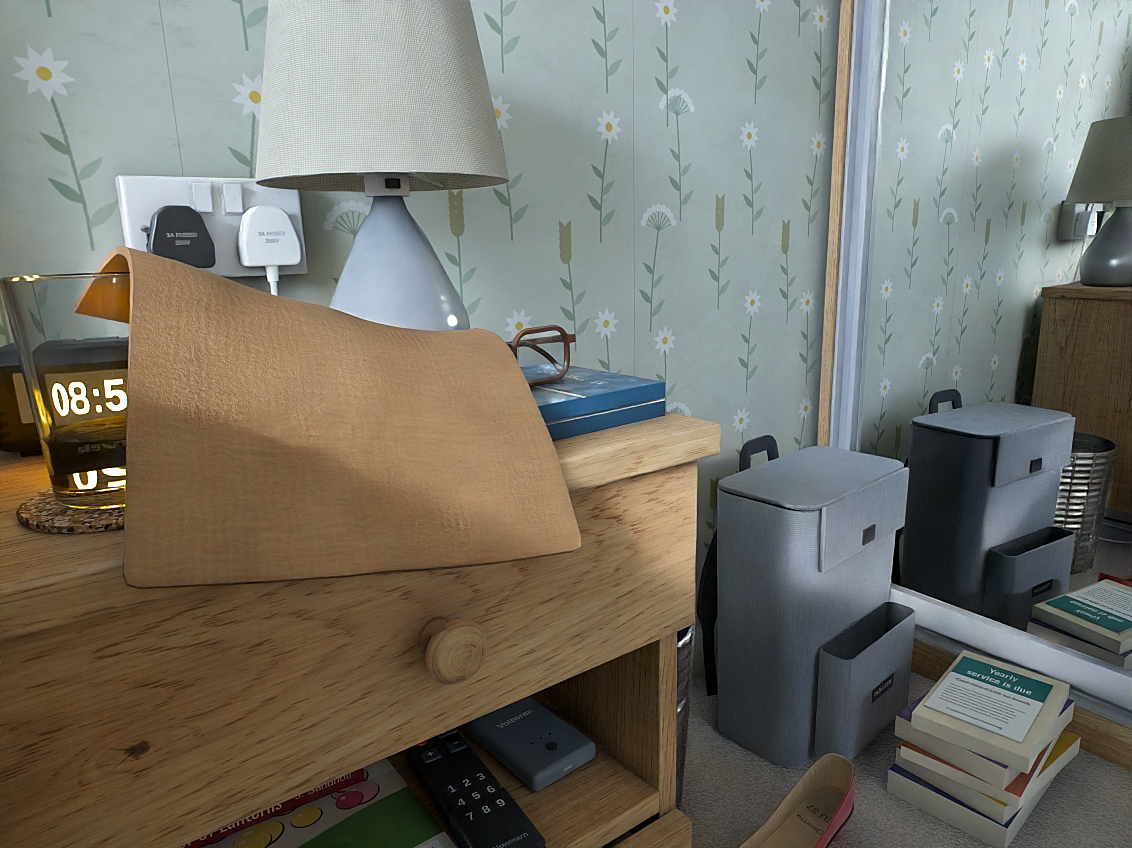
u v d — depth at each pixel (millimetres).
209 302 346
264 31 688
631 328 1009
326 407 358
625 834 603
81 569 295
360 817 554
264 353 352
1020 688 940
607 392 487
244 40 680
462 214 836
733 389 1151
